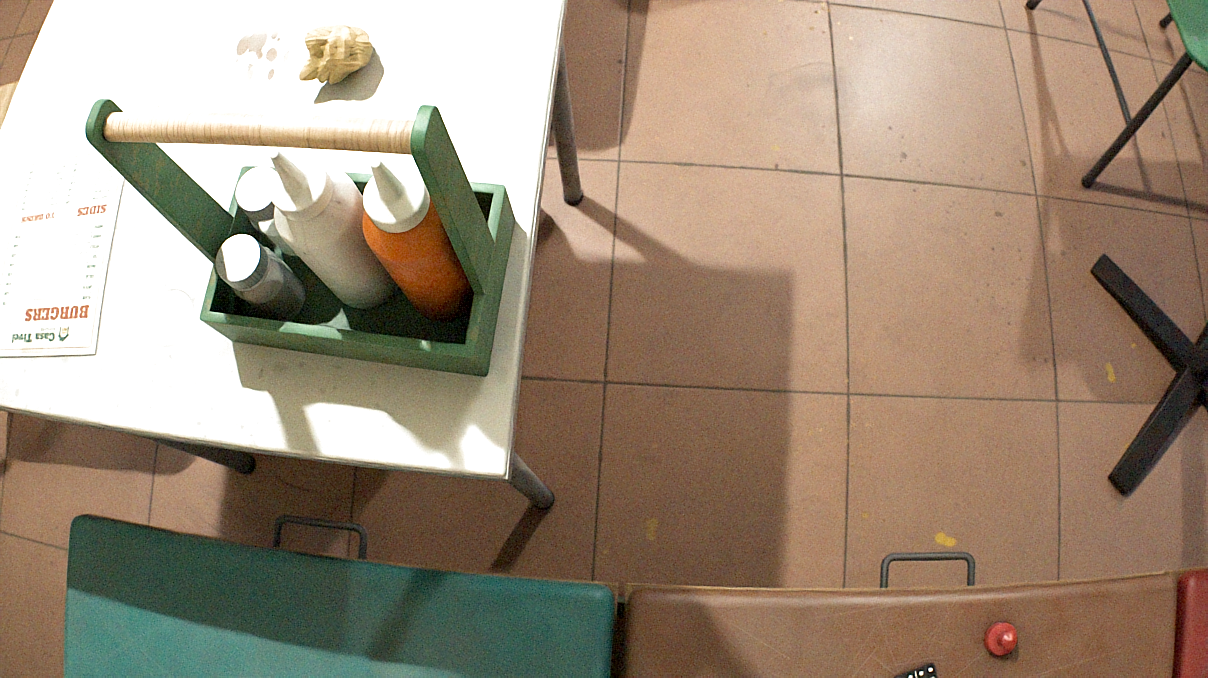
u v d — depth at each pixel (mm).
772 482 1347
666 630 846
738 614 848
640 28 1596
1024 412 1367
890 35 1588
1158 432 1310
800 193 1489
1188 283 1428
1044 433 1355
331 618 852
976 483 1335
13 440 1382
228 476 1362
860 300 1431
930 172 1499
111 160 445
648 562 1315
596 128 1533
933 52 1577
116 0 767
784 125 1529
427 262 529
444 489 1354
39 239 682
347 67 688
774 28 1593
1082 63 1575
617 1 1617
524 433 1378
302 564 871
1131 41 1597
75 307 660
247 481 1360
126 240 680
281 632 847
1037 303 1423
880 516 1326
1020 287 1432
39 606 1288
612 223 1478
